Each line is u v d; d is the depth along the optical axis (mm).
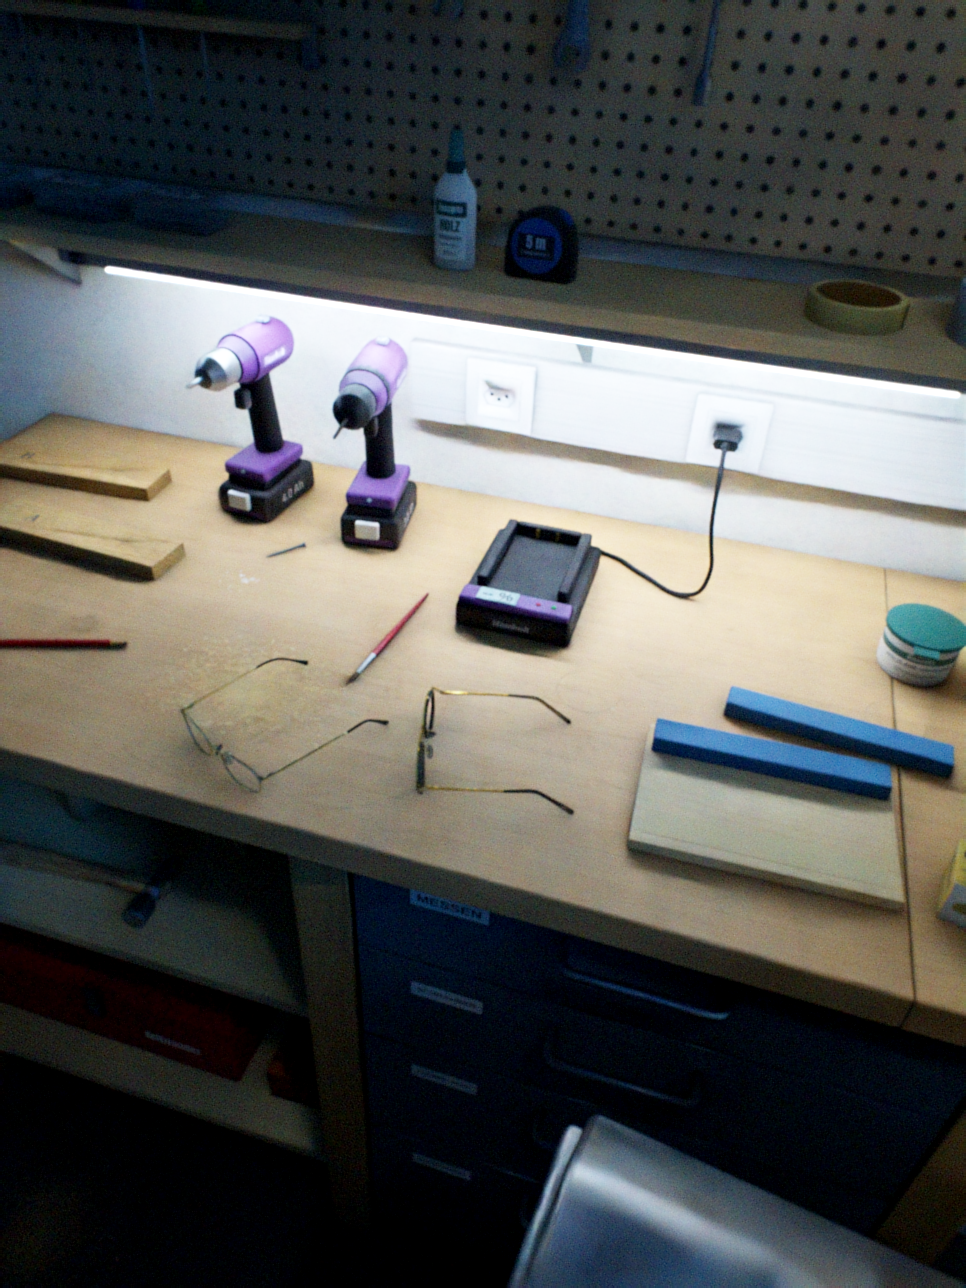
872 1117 840
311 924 928
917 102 869
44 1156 1428
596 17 902
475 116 983
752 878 773
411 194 1048
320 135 1040
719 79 902
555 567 1077
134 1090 1332
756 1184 965
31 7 1004
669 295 956
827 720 905
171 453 1321
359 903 883
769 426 1085
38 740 863
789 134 911
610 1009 863
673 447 1134
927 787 865
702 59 897
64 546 1095
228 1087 1340
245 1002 1303
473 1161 1126
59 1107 1485
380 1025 1004
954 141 878
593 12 901
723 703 946
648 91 925
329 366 1235
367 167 1045
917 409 1051
